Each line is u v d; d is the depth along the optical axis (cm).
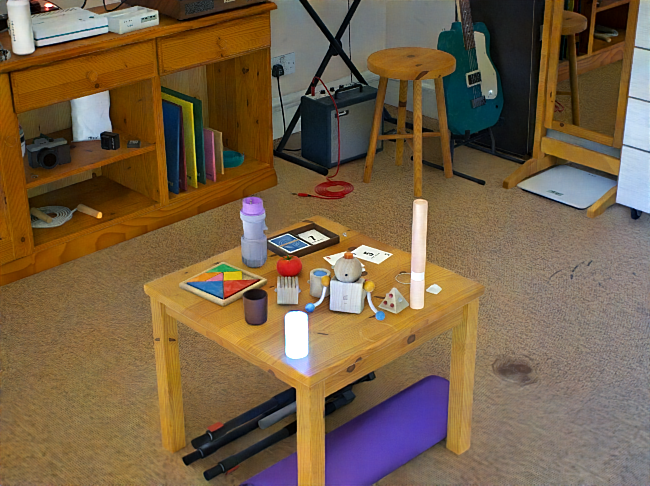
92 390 294.8
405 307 240.7
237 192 406.7
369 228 385.6
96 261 363.4
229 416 283.8
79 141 378.5
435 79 405.1
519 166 436.9
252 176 410.8
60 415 284.5
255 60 403.2
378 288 250.4
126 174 394.7
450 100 417.6
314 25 464.1
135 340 318.0
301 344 222.3
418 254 235.8
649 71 361.3
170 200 386.9
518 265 359.7
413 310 241.3
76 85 343.1
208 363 306.7
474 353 259.0
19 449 271.5
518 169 420.2
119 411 286.0
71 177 398.4
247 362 307.1
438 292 248.4
